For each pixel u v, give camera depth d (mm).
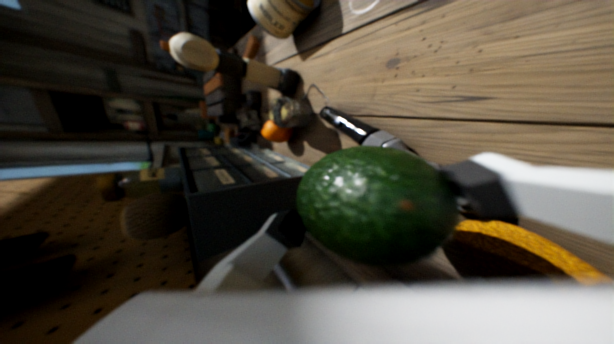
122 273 206
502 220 144
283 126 305
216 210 205
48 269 177
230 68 272
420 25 170
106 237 258
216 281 55
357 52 229
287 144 407
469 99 150
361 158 53
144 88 2140
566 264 107
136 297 60
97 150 834
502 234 130
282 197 271
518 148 132
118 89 1995
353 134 210
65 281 190
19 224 265
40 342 142
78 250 231
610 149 104
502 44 131
